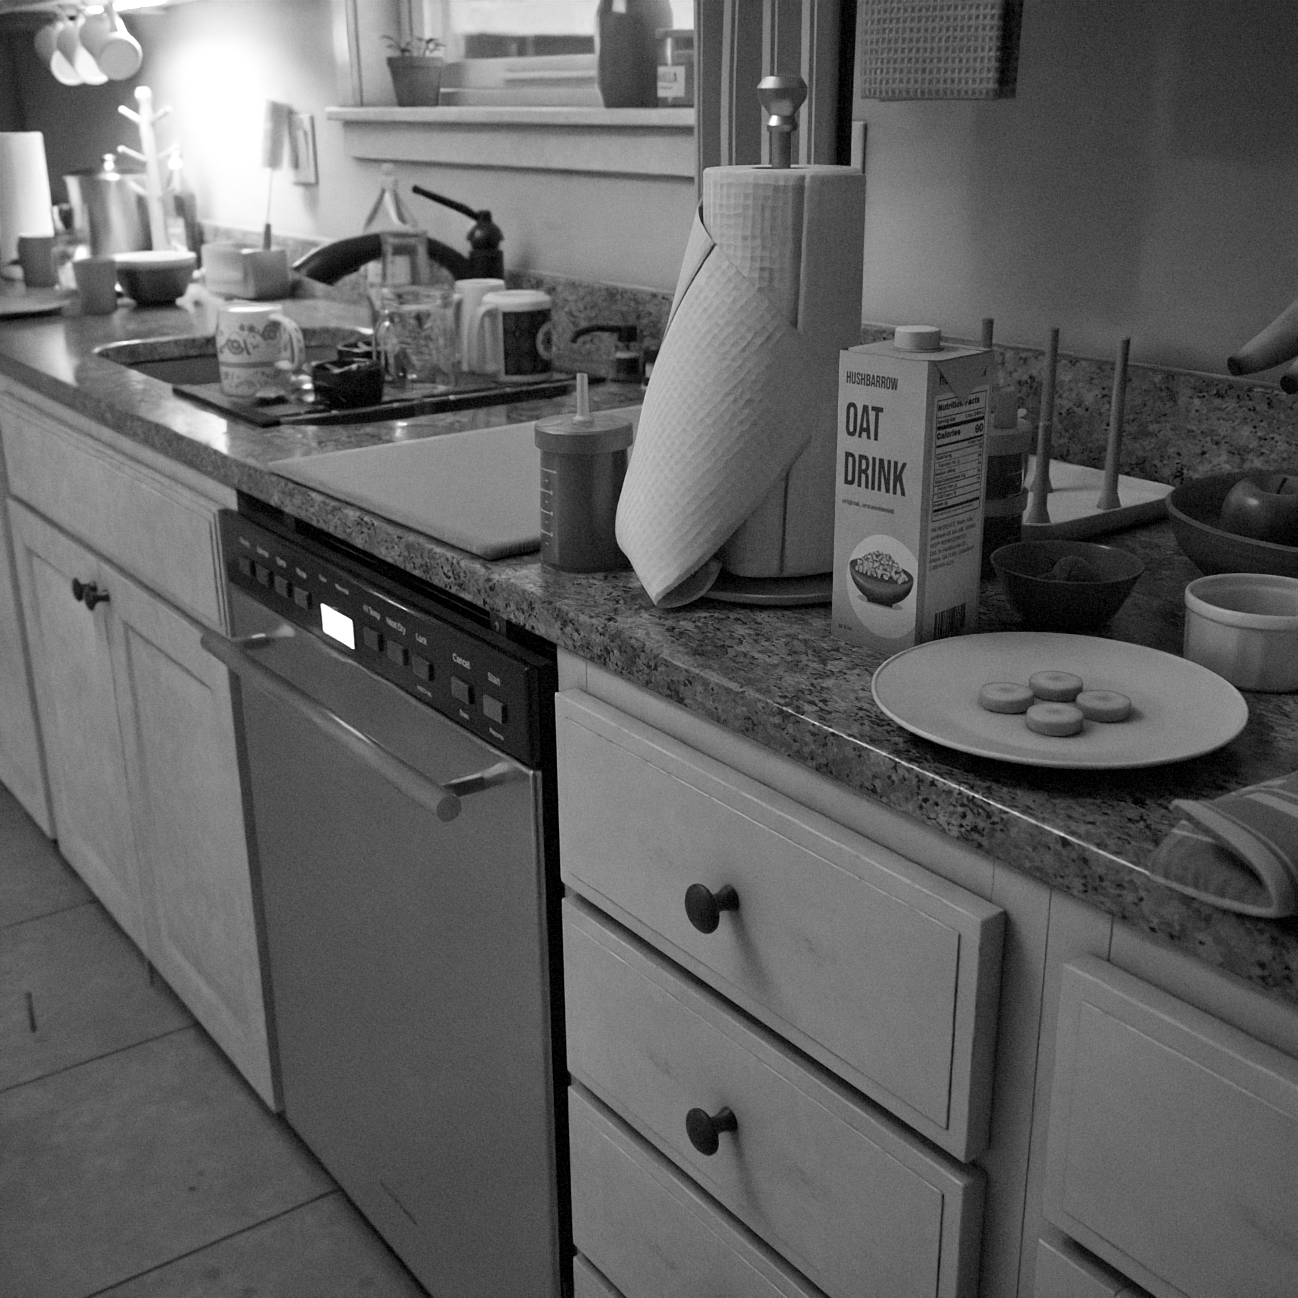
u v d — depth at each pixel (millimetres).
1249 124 1305
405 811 1369
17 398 2236
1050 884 779
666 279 1997
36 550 2246
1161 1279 751
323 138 2707
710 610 1100
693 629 1061
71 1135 2012
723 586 1117
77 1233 1838
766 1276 1042
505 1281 1402
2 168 3095
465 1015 1354
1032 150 1490
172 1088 2106
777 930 948
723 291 1061
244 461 1564
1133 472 1447
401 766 1241
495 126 2225
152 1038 2220
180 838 1956
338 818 1502
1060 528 1240
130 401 1880
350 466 1493
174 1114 2052
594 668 1100
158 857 2082
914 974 852
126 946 2459
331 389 1779
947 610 1005
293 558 1454
